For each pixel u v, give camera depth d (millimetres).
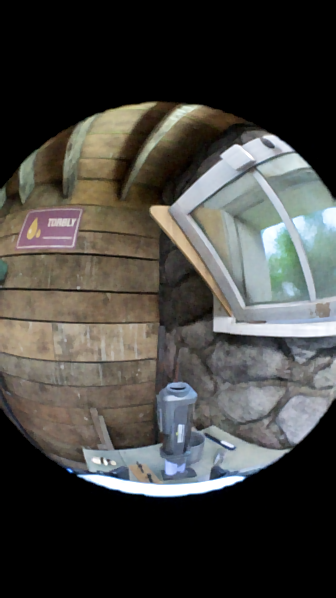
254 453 229
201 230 400
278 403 307
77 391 750
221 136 451
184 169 799
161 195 1119
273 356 357
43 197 710
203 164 611
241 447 300
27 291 681
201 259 452
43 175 595
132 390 893
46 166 511
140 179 968
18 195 575
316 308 236
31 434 406
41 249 729
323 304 213
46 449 403
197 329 685
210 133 471
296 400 241
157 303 1015
